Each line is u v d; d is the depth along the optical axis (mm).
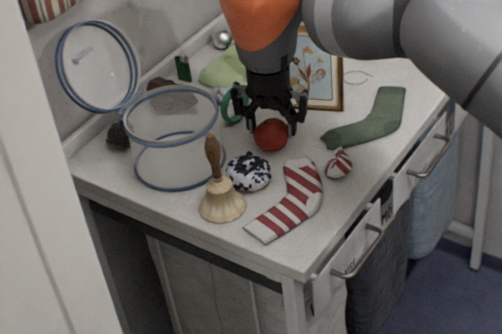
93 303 826
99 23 1488
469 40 912
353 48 1122
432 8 936
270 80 1381
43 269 747
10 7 623
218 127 1479
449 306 2334
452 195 2167
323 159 1493
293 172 1462
